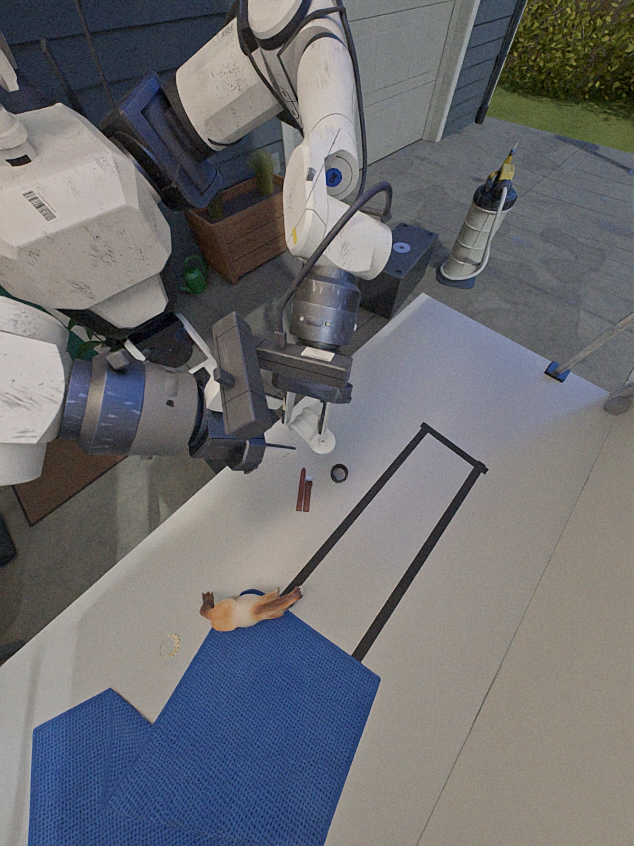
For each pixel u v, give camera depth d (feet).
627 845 0.835
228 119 1.239
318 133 0.850
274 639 1.726
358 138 9.625
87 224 1.196
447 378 2.708
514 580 1.877
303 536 2.022
